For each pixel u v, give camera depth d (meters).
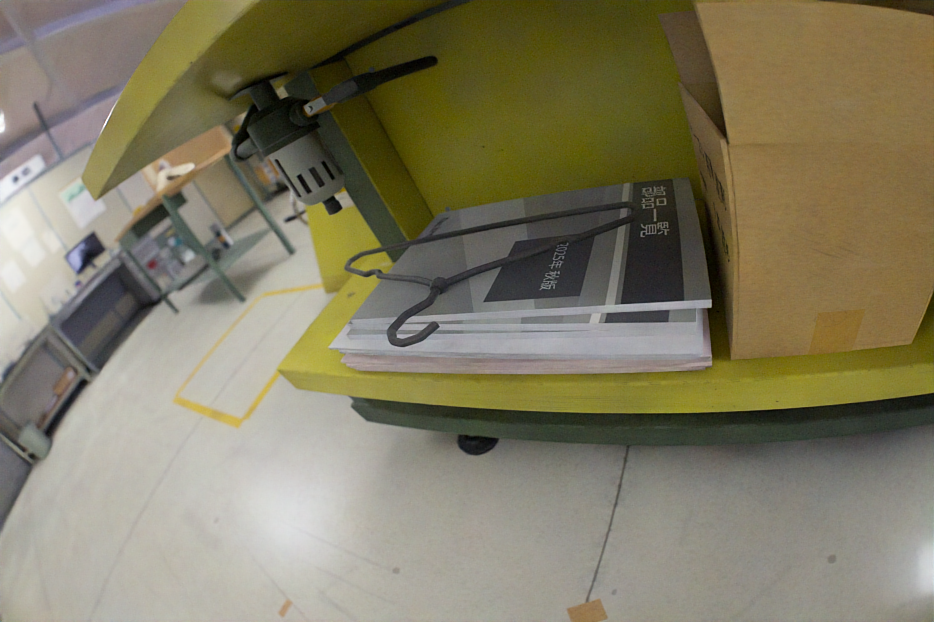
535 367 0.394
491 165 0.647
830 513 0.374
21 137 1.887
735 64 0.157
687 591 0.390
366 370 0.511
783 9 0.116
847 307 0.251
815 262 0.237
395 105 0.600
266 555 0.638
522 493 0.623
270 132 0.412
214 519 0.754
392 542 0.611
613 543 0.497
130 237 1.782
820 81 0.141
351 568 0.580
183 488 0.881
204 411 1.172
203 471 0.917
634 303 0.319
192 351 1.651
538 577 0.489
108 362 2.407
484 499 0.636
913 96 0.112
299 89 0.512
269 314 1.586
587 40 0.440
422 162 0.677
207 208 3.974
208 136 1.658
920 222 0.171
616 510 0.540
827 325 0.271
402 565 0.566
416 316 0.416
